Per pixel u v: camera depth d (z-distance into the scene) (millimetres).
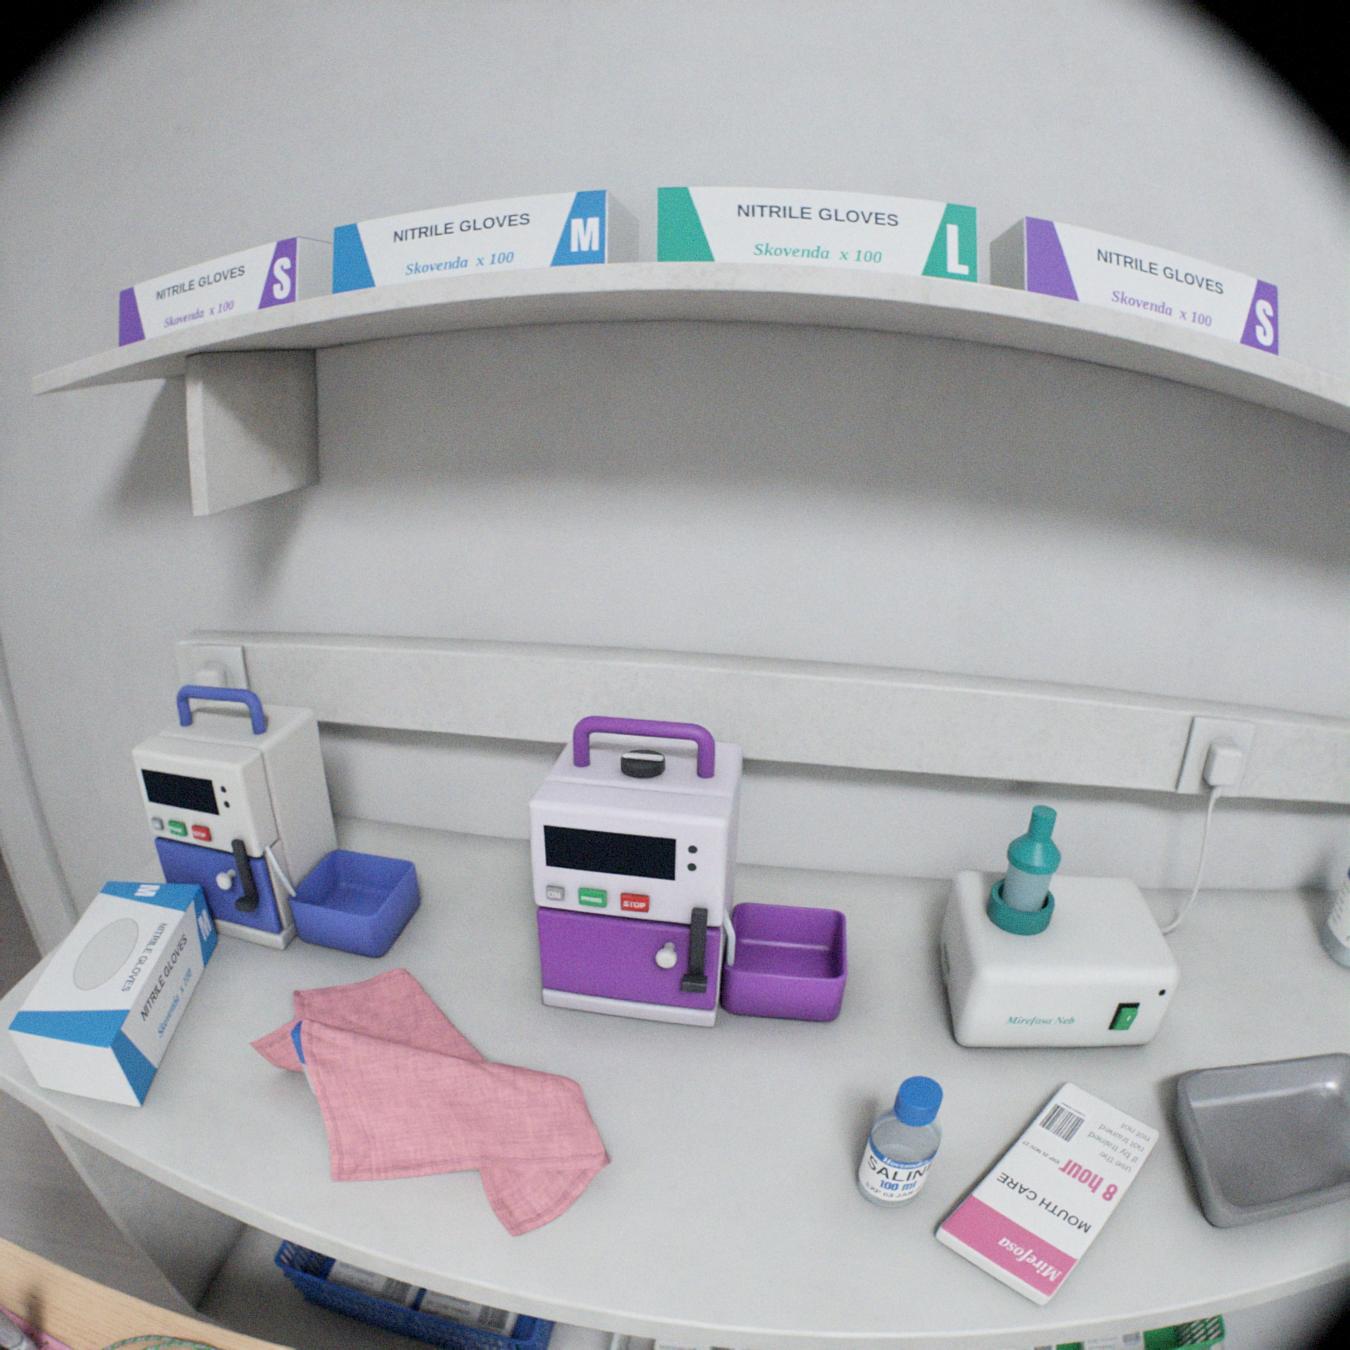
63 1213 1129
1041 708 723
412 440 785
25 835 1130
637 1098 586
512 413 758
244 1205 454
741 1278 433
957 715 742
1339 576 637
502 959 740
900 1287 415
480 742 905
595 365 727
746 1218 479
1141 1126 491
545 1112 502
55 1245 1047
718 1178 513
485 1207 483
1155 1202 436
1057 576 719
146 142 673
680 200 499
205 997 652
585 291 484
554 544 803
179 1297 771
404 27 596
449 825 957
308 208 697
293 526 845
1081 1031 586
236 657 856
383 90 631
